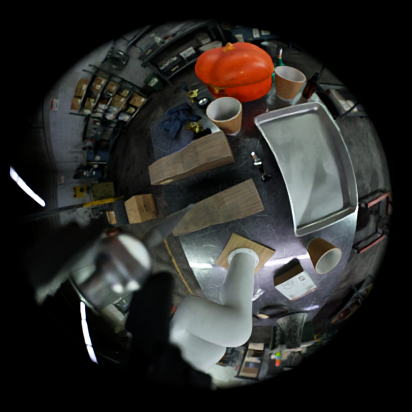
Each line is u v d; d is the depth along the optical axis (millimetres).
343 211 128
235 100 164
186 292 2078
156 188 1724
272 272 297
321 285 163
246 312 114
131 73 627
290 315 221
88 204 1611
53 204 1414
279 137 214
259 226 306
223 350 61
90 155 1996
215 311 124
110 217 1655
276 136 218
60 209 922
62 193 1836
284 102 157
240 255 314
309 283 174
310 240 211
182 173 329
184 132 365
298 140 184
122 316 2142
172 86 1126
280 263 279
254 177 287
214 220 302
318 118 110
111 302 2182
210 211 303
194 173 365
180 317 112
